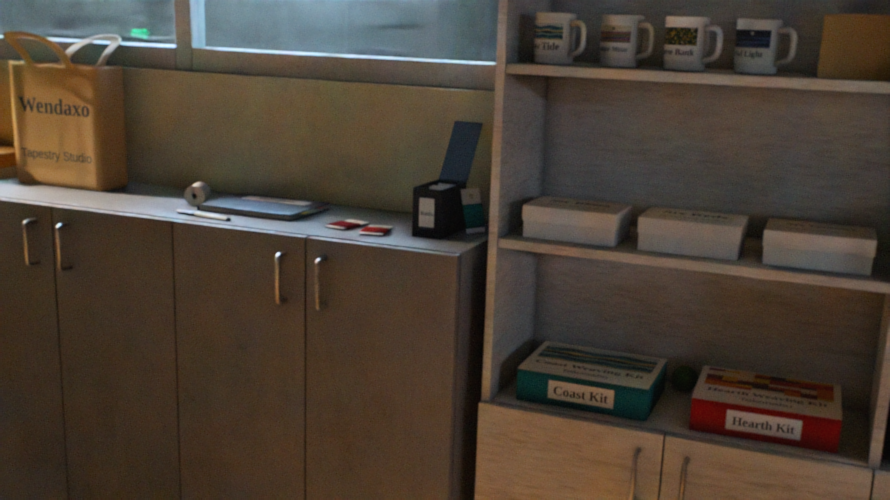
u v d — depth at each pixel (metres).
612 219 1.936
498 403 2.055
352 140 2.397
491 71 2.278
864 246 1.783
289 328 2.136
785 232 1.825
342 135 2.404
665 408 2.057
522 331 2.228
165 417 2.309
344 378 2.112
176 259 2.206
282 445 2.206
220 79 2.495
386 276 2.025
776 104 2.022
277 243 2.103
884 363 1.769
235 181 2.540
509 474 2.061
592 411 2.020
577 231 1.970
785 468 1.851
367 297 2.051
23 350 2.425
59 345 2.383
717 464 1.896
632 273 2.202
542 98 2.158
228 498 2.291
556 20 1.897
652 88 2.104
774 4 1.985
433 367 2.029
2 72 2.738
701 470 1.910
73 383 2.389
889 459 1.834
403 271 2.009
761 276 1.818
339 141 2.410
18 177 2.565
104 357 2.338
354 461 2.145
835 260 1.807
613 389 1.994
